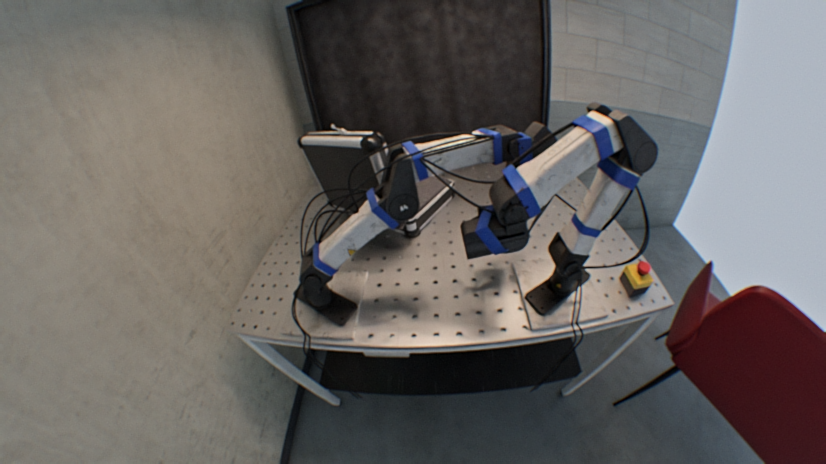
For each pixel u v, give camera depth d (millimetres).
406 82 1137
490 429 958
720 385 345
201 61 586
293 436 977
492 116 1210
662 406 740
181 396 473
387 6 868
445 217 851
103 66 228
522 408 1009
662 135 1249
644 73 1003
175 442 376
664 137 1255
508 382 947
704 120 1051
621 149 305
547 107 1104
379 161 552
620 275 530
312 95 1116
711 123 1041
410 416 1069
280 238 887
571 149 310
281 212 1241
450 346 502
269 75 1042
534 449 828
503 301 562
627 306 473
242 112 887
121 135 347
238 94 839
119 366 300
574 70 1119
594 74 1106
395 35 972
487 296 581
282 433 912
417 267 688
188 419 463
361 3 845
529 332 487
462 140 403
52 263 170
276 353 736
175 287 561
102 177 307
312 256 536
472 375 1005
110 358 281
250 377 831
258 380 875
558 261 458
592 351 1146
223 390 663
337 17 892
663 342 1015
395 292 629
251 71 894
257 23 841
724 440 398
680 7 601
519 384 928
